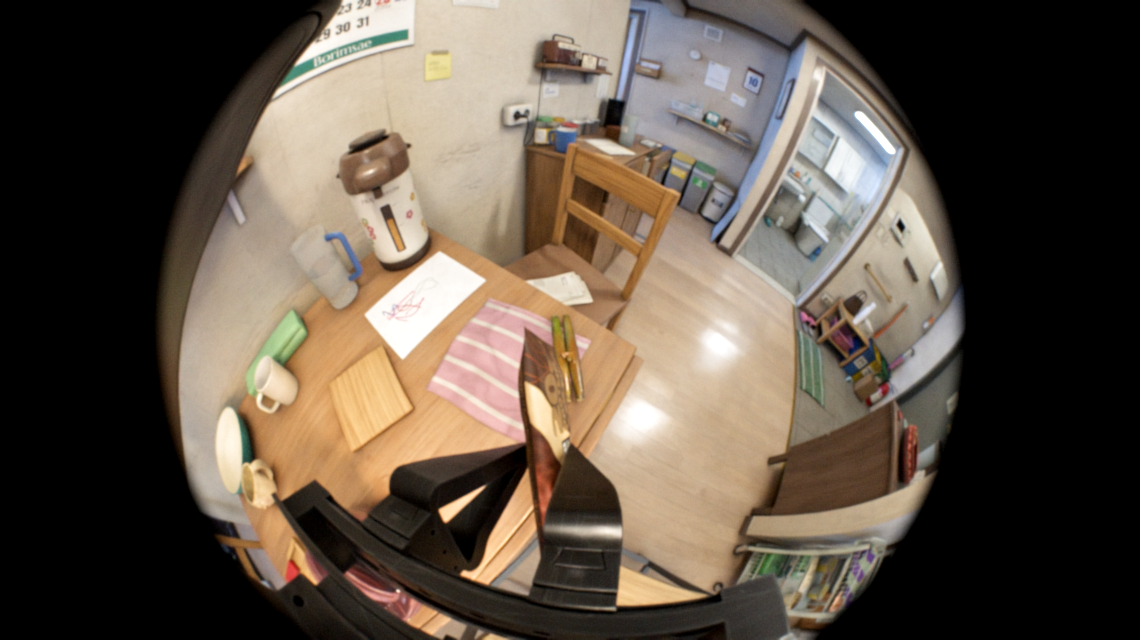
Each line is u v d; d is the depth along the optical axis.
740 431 1.074
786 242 2.423
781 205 2.479
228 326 0.206
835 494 0.375
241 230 0.181
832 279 1.281
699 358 1.310
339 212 0.423
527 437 0.106
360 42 0.144
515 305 0.494
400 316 0.454
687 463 0.986
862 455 0.342
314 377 0.351
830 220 2.042
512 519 0.289
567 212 0.920
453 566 0.055
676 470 0.967
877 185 0.957
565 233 1.102
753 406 1.157
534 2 0.323
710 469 0.965
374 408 0.336
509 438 0.358
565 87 0.777
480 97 0.545
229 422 0.182
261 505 0.119
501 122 0.685
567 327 0.453
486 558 0.247
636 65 1.508
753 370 1.292
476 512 0.083
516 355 0.435
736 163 1.790
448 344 0.434
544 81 0.674
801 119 0.716
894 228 0.497
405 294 0.484
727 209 2.212
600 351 0.455
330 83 0.178
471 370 0.411
